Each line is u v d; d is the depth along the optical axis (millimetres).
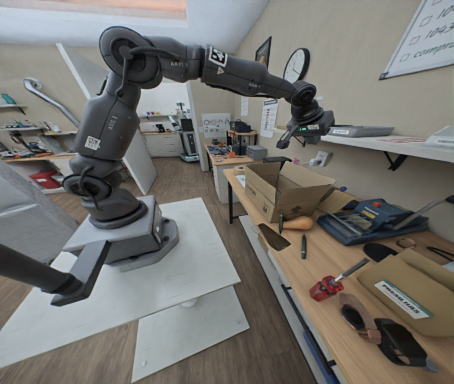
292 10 956
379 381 237
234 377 682
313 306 332
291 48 1024
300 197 513
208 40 1734
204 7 1212
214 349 766
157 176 3084
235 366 712
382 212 451
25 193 987
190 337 802
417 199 549
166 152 4464
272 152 1550
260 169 746
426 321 263
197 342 783
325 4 746
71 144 2365
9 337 284
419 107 503
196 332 820
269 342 785
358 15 622
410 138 489
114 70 201
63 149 2344
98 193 301
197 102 2417
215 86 273
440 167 482
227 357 739
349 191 801
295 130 357
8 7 1308
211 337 800
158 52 192
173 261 426
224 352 755
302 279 387
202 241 492
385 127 569
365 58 625
